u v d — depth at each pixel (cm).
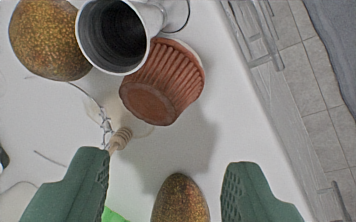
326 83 107.9
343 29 97.7
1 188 46.9
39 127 38.2
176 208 30.9
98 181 9.0
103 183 9.8
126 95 23.9
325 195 79.1
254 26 64.3
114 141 32.2
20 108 37.5
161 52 22.8
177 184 32.4
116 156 36.9
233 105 29.2
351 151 117.6
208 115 30.6
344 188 126.3
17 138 40.3
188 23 26.6
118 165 37.6
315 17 97.7
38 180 43.4
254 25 65.1
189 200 31.3
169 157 34.7
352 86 105.0
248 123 29.7
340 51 100.7
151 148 34.8
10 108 37.9
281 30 103.6
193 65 23.6
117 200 40.8
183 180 32.9
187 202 31.1
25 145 40.5
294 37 103.6
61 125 36.9
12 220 38.9
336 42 99.7
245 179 9.6
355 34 97.5
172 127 32.5
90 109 34.5
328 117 113.7
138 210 40.6
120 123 34.2
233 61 27.2
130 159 36.5
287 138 49.3
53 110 36.1
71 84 32.9
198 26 26.5
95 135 36.2
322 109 112.8
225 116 30.1
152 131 33.5
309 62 106.2
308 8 97.0
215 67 27.9
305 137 88.2
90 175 8.7
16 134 40.0
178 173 34.1
